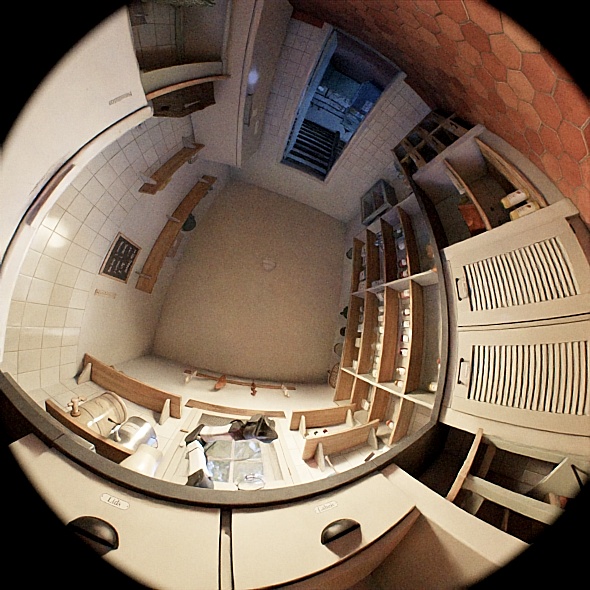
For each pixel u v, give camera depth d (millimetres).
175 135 622
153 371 922
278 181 2337
